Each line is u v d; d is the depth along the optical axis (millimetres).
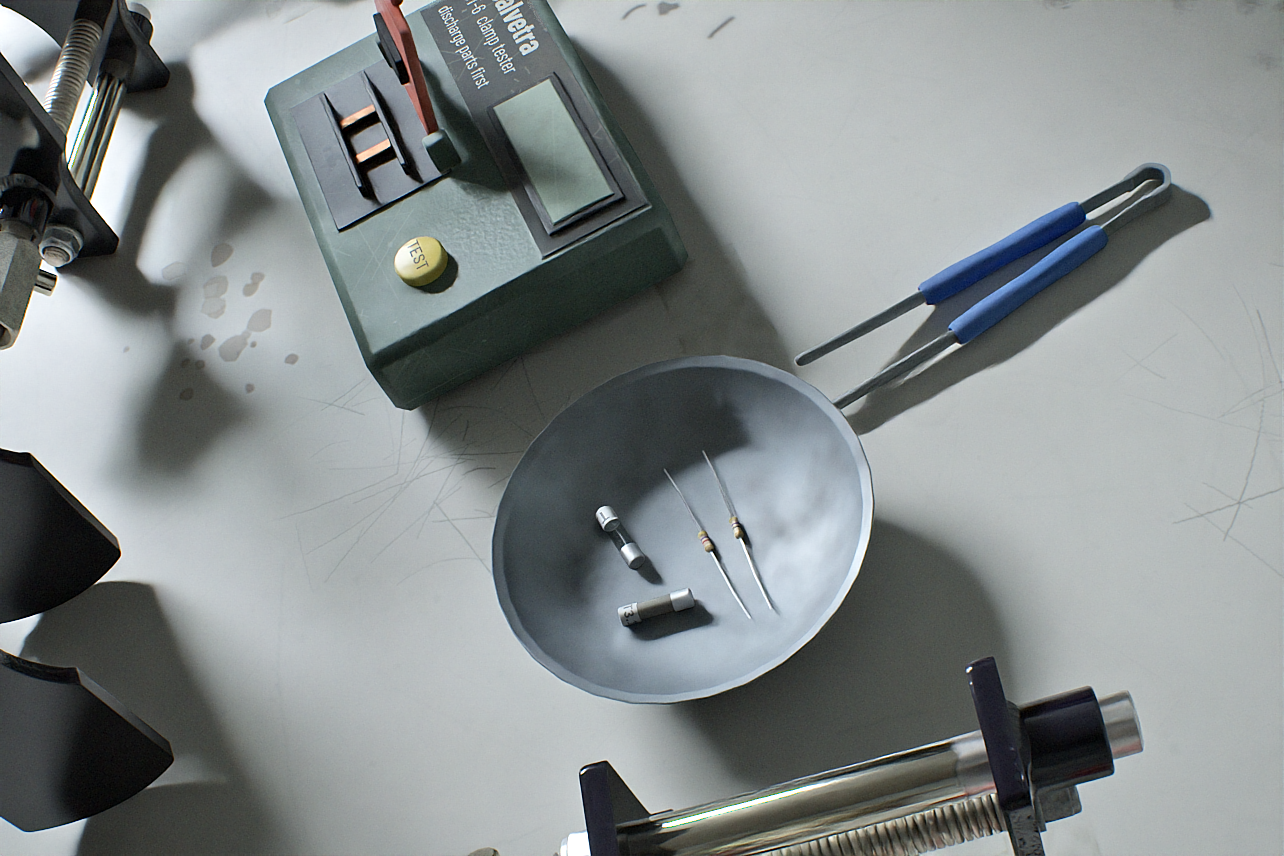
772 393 522
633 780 501
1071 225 545
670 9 643
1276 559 479
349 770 527
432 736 525
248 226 649
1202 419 506
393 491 572
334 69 627
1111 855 453
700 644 502
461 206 577
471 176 582
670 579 515
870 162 584
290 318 621
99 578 584
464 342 563
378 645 546
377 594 555
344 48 631
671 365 532
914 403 535
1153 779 459
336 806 523
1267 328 514
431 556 556
